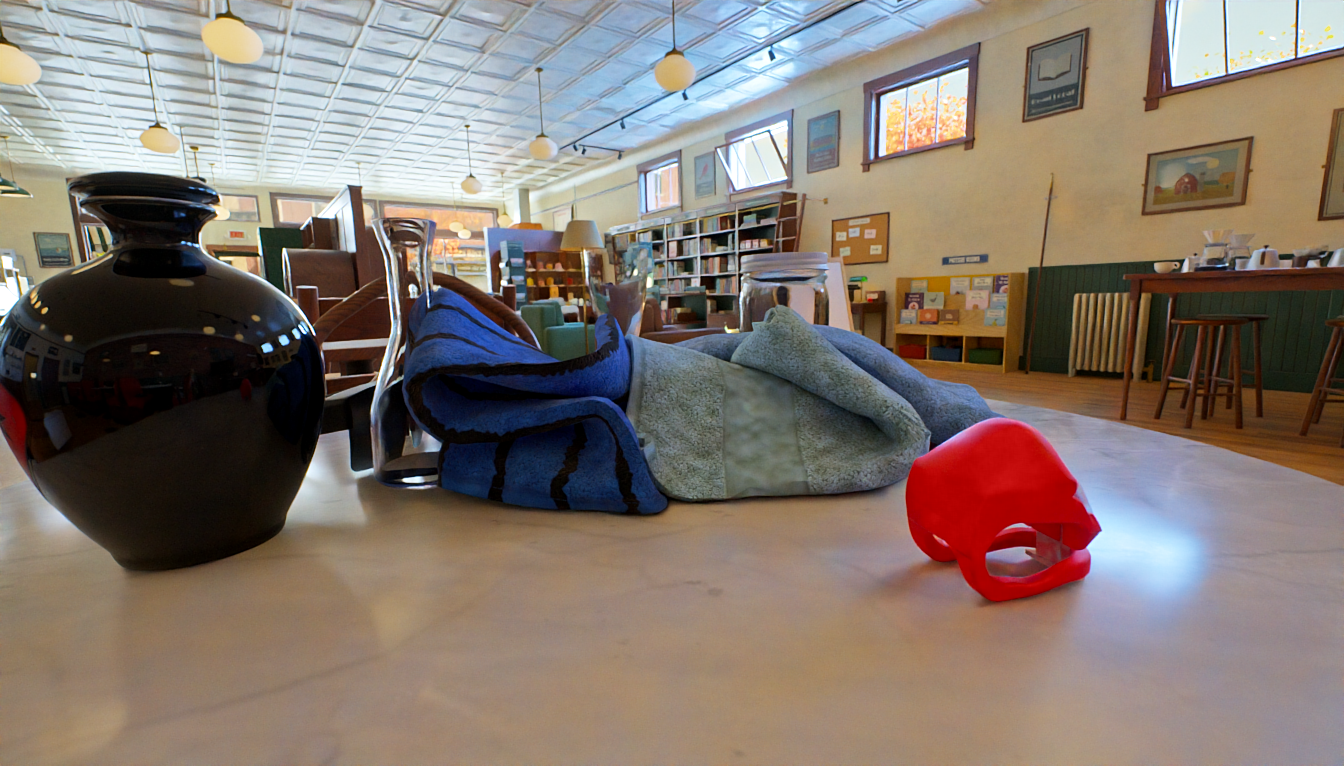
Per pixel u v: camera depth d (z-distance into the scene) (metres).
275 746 0.130
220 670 0.157
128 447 0.190
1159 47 4.804
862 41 6.380
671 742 0.128
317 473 0.340
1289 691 0.138
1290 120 4.286
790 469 0.278
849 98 7.195
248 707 0.142
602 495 0.258
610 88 7.619
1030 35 5.557
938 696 0.140
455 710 0.140
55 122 8.401
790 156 8.005
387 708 0.141
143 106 7.843
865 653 0.157
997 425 0.188
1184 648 0.156
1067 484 0.174
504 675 0.152
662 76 4.686
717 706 0.138
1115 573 0.197
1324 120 4.156
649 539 0.235
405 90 7.504
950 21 5.948
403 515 0.269
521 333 1.032
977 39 5.926
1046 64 5.467
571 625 0.175
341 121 8.703
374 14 5.519
